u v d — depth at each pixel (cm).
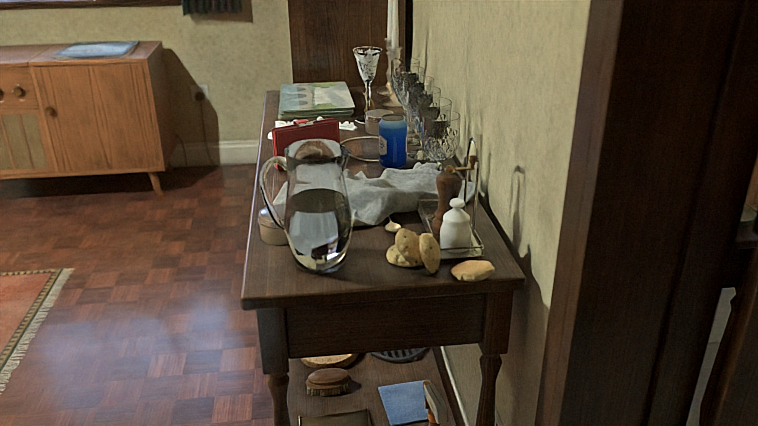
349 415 167.7
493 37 128.7
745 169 86.8
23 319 235.0
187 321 234.3
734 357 95.5
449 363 191.0
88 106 301.2
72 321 234.6
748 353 95.0
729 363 96.8
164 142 321.6
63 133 305.1
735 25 77.5
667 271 92.6
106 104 301.8
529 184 112.9
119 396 199.3
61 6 325.1
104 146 310.3
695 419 189.2
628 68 78.5
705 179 85.3
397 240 109.9
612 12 77.3
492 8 128.2
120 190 338.8
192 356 216.4
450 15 163.6
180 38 338.9
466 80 151.7
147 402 196.9
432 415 142.7
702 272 92.0
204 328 230.4
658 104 81.1
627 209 87.2
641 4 75.3
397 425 164.2
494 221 135.7
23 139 304.3
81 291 252.4
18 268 268.3
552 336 103.3
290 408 170.4
